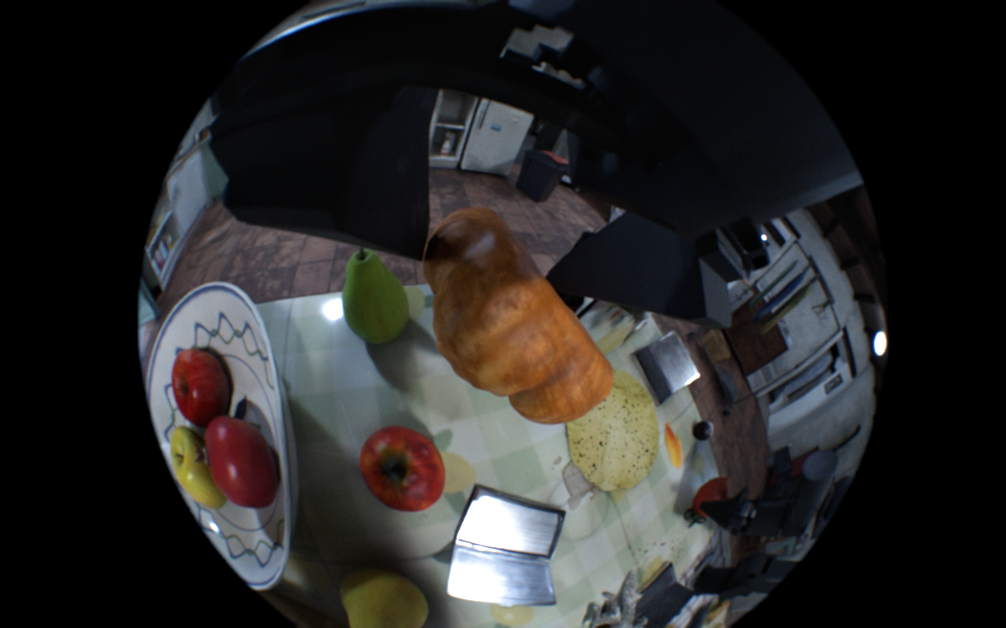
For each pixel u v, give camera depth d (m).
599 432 0.243
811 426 0.993
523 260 0.080
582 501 0.191
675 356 0.336
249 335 0.118
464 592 0.083
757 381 2.026
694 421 0.310
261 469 0.068
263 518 0.053
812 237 1.069
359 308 0.165
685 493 0.224
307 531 0.082
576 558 0.148
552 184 2.092
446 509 0.152
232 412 0.092
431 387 0.212
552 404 0.083
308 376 0.164
